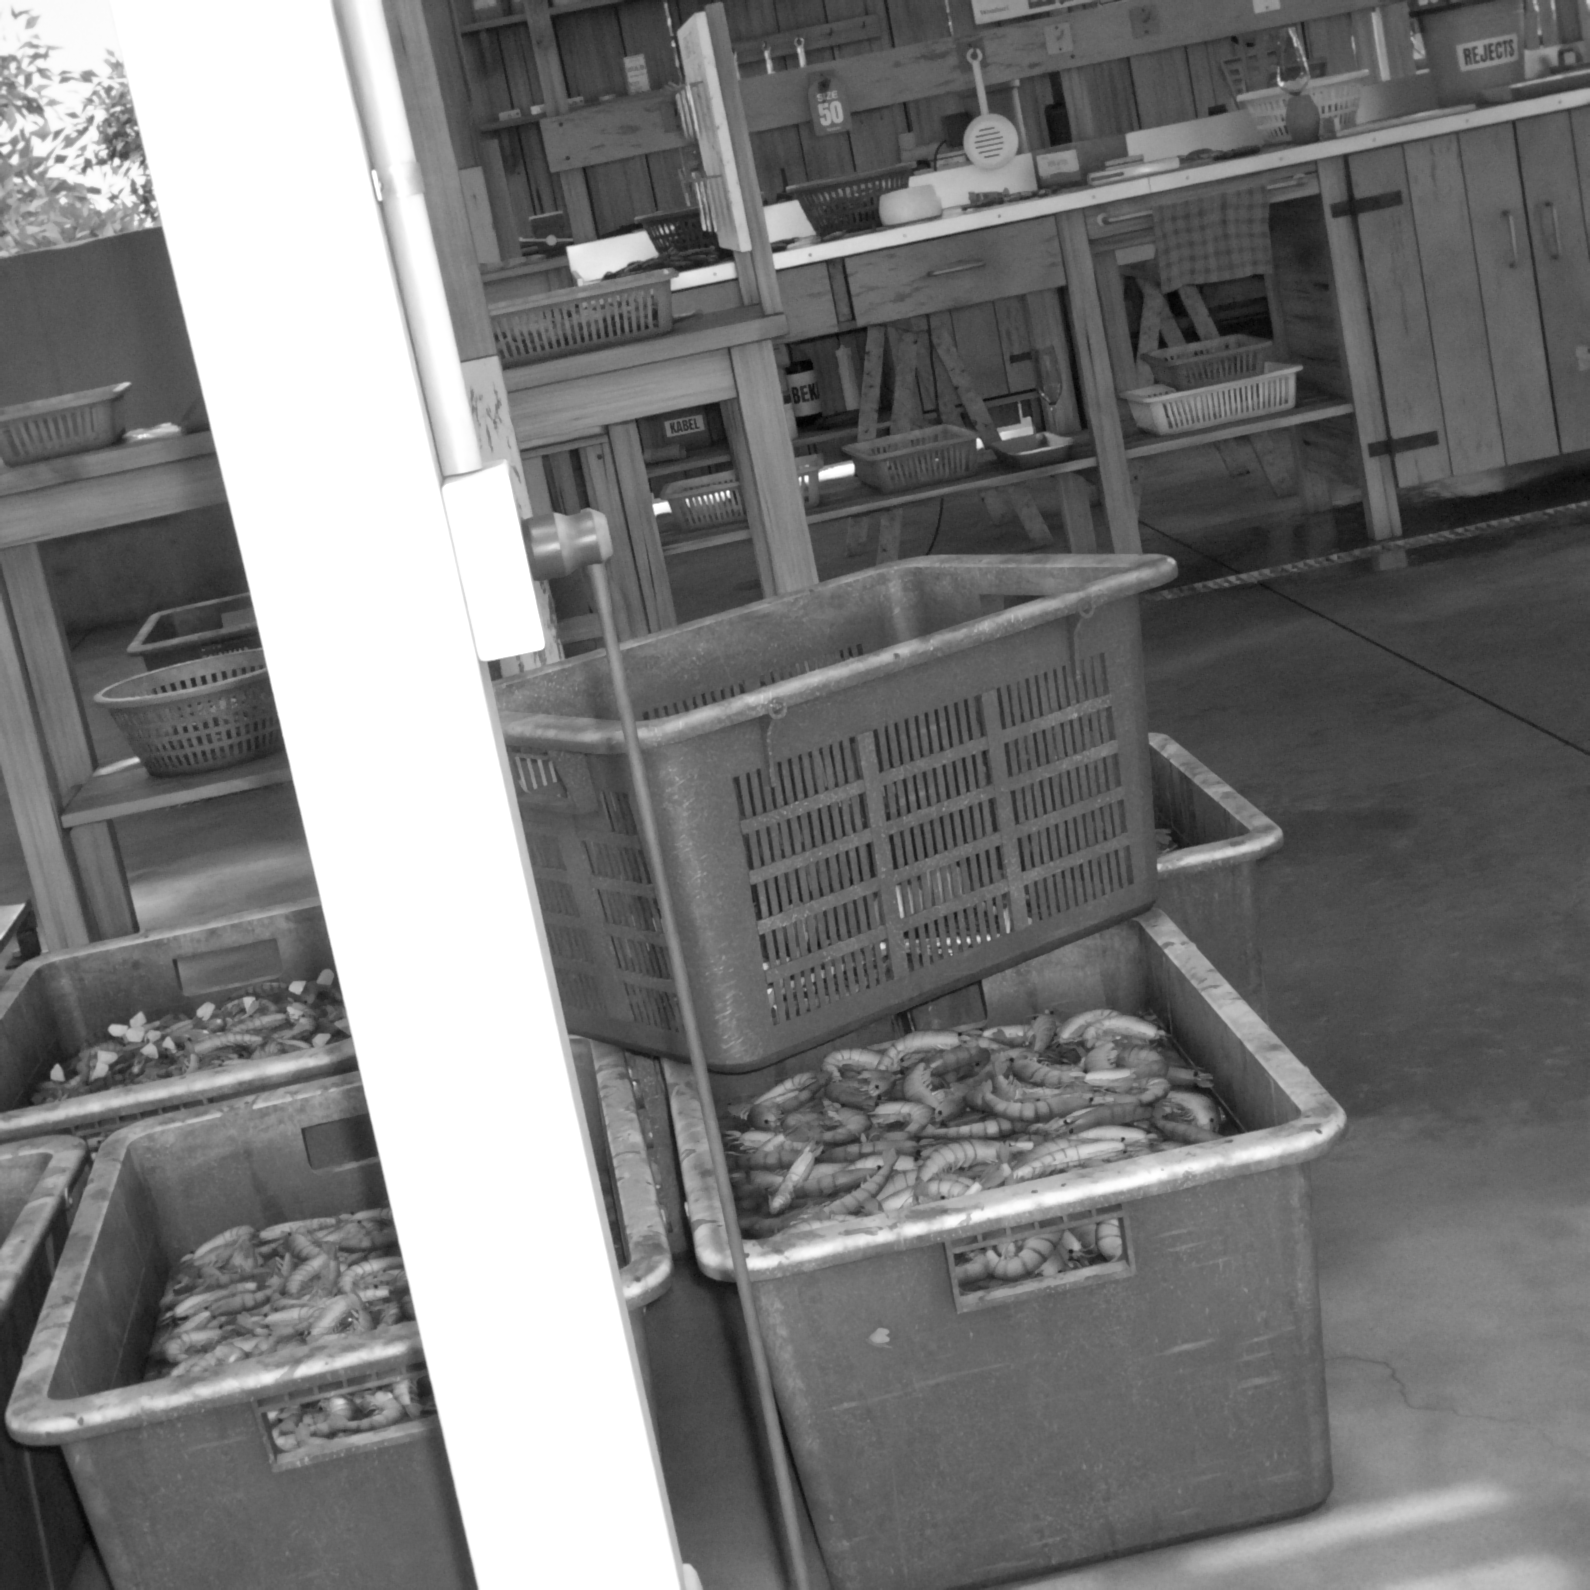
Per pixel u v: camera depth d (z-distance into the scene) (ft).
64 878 14.943
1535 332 20.855
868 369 25.312
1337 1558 7.150
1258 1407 7.251
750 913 8.143
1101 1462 7.246
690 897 8.077
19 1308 8.177
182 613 22.269
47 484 14.507
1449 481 23.124
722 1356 9.094
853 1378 7.119
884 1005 8.456
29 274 30.947
